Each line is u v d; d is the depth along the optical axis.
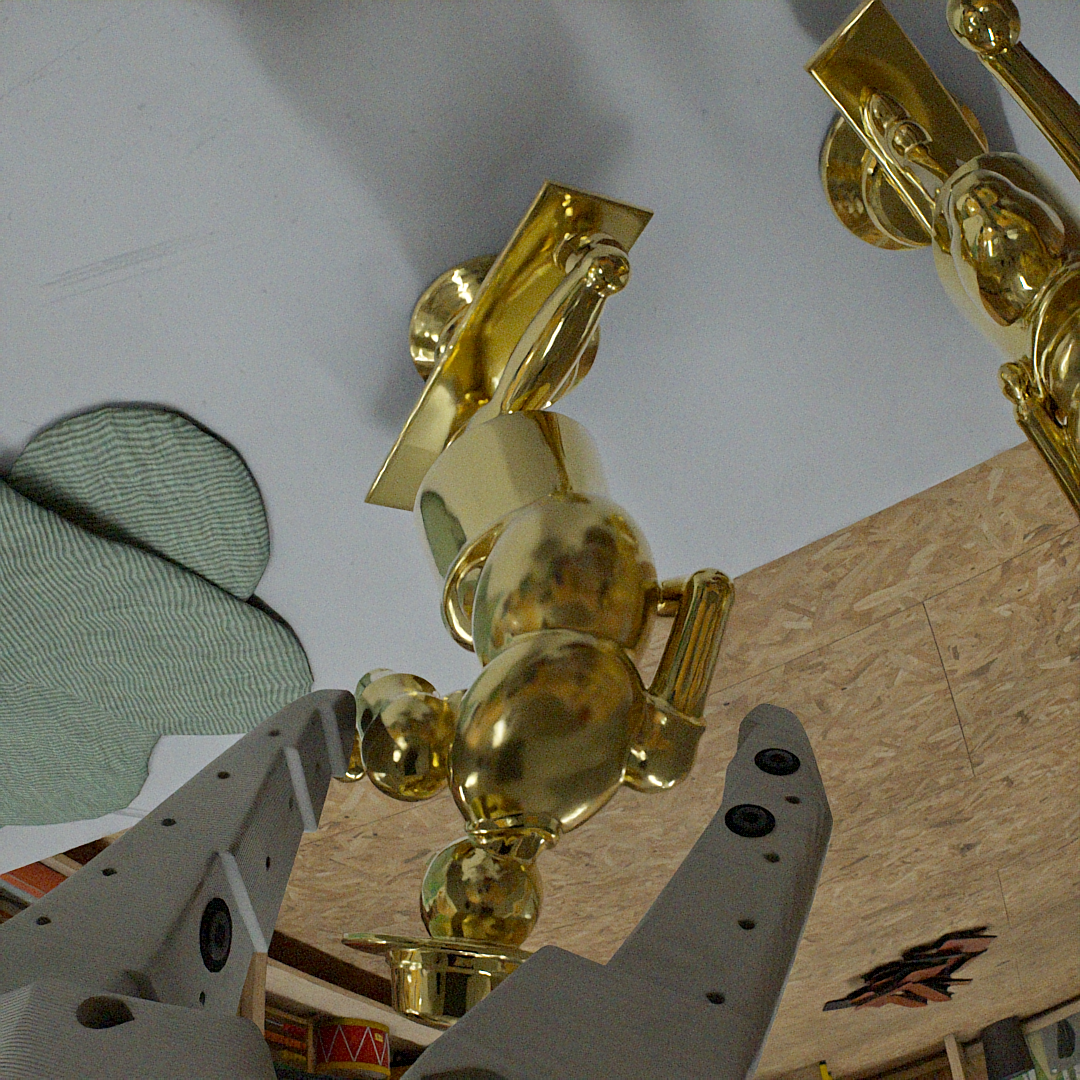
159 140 0.146
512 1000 0.056
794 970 2.167
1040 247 0.101
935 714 1.325
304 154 0.153
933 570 1.085
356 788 1.327
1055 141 0.085
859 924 1.971
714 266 0.176
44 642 0.225
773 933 0.075
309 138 0.151
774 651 1.169
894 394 0.201
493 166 0.158
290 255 0.167
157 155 0.148
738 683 1.211
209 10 0.130
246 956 0.091
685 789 1.399
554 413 0.141
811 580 1.078
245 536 0.213
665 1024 0.054
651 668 1.171
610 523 0.116
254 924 0.092
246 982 1.552
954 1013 2.994
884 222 0.157
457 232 0.167
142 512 0.205
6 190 0.147
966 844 1.717
